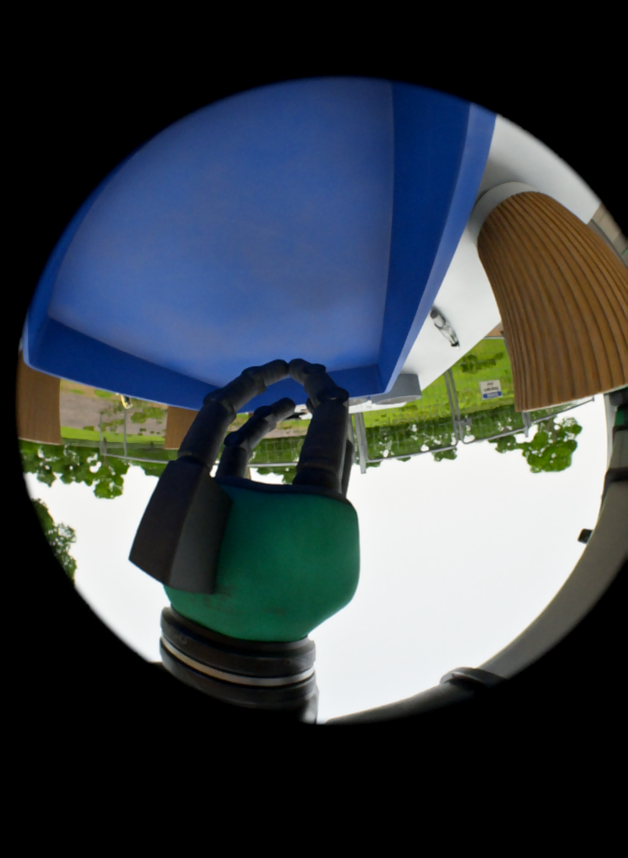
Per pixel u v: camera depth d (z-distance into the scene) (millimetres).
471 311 173
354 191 59
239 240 76
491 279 74
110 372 112
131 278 62
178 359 188
